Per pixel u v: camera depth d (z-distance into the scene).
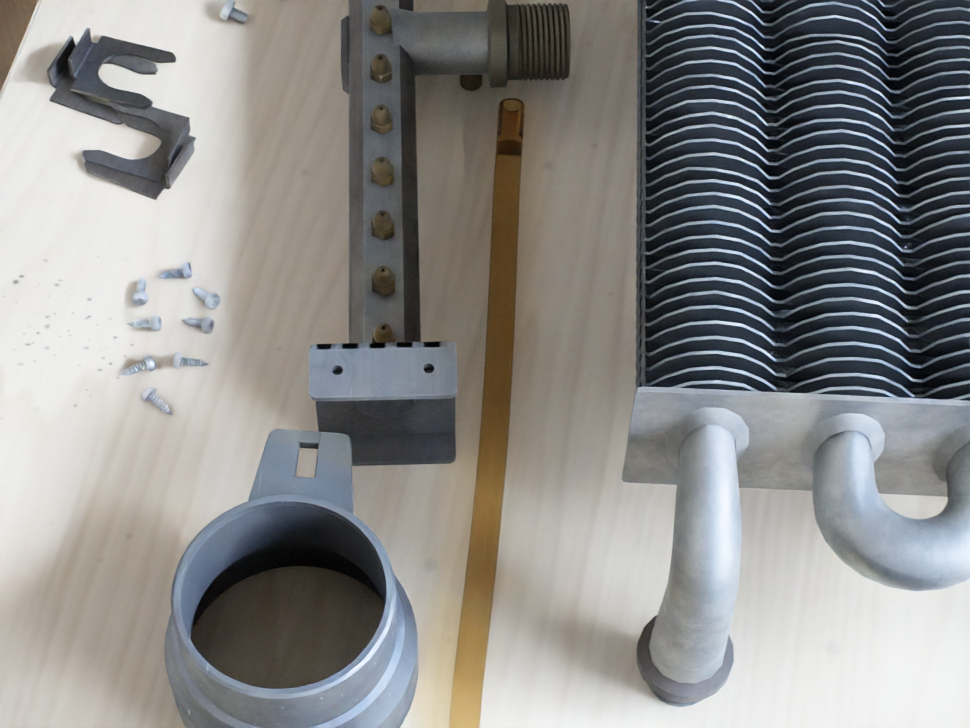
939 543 0.529
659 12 0.605
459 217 0.683
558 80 0.714
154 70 0.710
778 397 0.531
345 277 0.670
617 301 0.668
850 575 0.620
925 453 0.554
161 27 0.721
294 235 0.678
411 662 0.579
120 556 0.617
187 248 0.674
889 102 0.593
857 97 0.584
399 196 0.647
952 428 0.542
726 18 0.597
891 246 0.566
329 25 0.724
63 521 0.623
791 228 0.568
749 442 0.553
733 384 0.534
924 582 0.531
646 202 0.576
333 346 0.594
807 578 0.619
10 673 0.598
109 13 0.724
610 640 0.607
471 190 0.689
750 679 0.602
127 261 0.671
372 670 0.553
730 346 0.543
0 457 0.634
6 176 0.687
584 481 0.634
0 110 0.701
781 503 0.632
